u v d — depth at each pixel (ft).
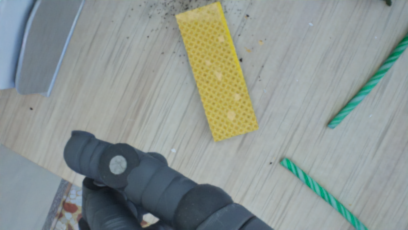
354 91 1.381
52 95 1.473
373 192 1.401
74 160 0.634
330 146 1.402
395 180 1.391
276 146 1.418
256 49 1.399
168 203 0.567
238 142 1.428
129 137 1.460
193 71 1.379
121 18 1.430
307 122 1.403
